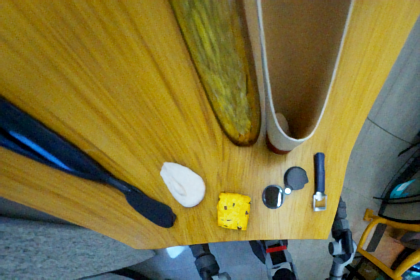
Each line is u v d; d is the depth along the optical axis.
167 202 0.147
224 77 0.103
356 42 0.124
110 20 0.098
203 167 0.135
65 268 0.599
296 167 0.174
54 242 0.598
